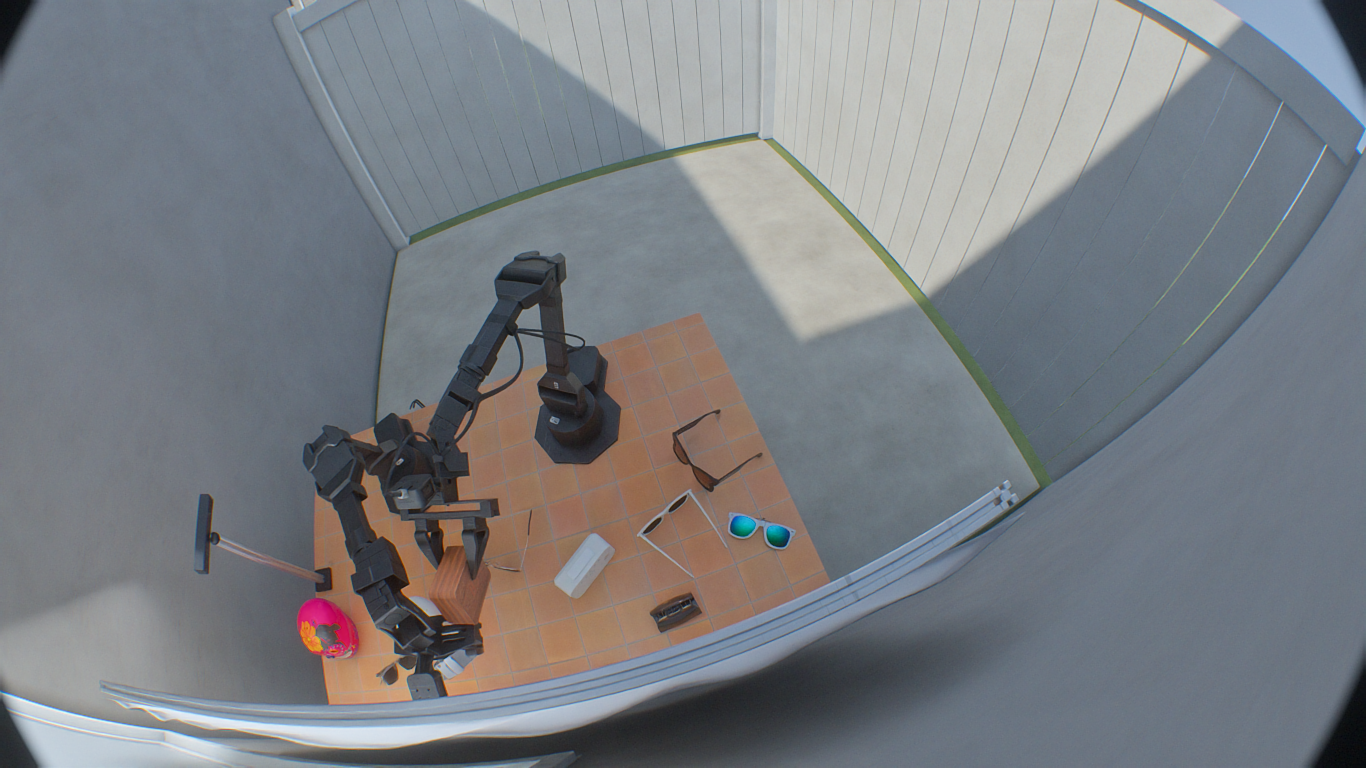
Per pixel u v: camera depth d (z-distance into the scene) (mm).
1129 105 653
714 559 854
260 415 1140
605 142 2777
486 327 660
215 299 978
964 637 316
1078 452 1278
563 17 1976
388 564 470
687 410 1046
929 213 1797
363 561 472
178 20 534
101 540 357
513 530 914
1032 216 1226
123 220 528
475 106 2238
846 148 2216
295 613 978
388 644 764
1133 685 80
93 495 369
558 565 867
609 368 1129
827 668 521
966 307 1773
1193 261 635
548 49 2113
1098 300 1048
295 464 1272
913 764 142
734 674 249
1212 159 459
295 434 1323
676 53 2392
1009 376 1611
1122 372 1008
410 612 459
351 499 550
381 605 432
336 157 1998
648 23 2160
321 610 686
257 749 408
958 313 1842
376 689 700
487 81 2138
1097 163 863
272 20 1170
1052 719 104
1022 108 1054
